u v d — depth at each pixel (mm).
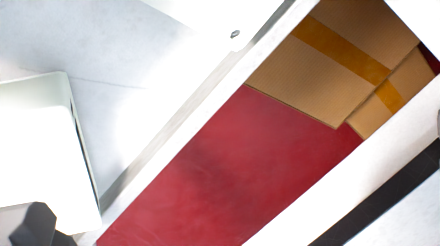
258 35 268
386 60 1093
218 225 1843
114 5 247
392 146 357
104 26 254
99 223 305
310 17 971
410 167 335
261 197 1797
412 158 338
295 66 1042
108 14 250
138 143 310
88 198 289
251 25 241
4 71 255
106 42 260
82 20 248
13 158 257
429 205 346
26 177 267
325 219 375
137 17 255
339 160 1772
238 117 1521
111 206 320
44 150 258
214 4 229
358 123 1391
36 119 245
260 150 1637
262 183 1748
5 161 256
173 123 299
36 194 277
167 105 297
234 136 1568
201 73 288
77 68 265
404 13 390
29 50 251
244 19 238
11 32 242
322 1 954
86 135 296
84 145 293
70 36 252
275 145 1640
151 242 1814
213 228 1847
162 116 301
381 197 343
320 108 1140
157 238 1807
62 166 268
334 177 384
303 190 1832
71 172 273
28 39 247
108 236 1735
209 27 236
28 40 247
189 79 288
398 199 333
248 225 1888
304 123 1607
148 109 295
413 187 328
